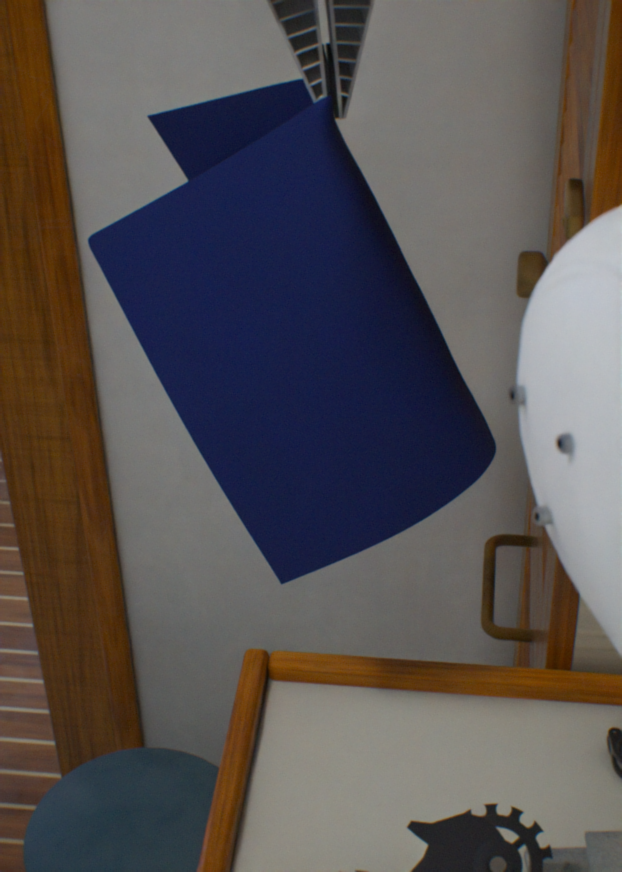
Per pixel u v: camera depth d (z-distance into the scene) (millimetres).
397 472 764
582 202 766
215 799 842
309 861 823
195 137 782
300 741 892
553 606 894
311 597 1550
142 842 1520
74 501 1531
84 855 1511
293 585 1543
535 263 817
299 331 733
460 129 1218
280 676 928
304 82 718
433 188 1253
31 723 2109
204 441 779
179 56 1209
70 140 1266
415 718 905
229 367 754
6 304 1394
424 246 1287
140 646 1624
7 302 1392
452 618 1545
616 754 859
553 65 1176
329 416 752
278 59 1200
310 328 731
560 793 857
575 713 905
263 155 701
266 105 744
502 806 850
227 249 727
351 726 901
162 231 739
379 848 829
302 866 821
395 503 772
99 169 1279
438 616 1545
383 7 1164
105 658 1624
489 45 1173
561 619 899
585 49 874
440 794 858
